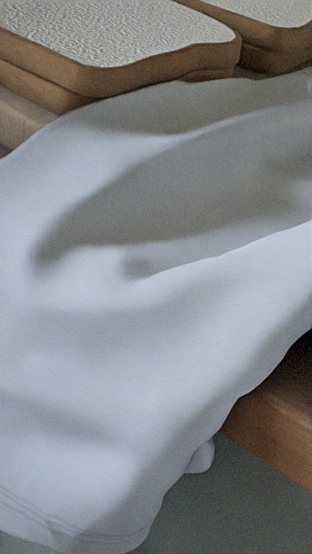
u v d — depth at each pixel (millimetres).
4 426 410
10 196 387
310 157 480
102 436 355
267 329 321
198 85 460
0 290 373
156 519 426
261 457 334
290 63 528
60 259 365
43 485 396
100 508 371
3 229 376
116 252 365
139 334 337
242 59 518
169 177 410
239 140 438
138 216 397
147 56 435
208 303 331
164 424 331
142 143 411
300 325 322
